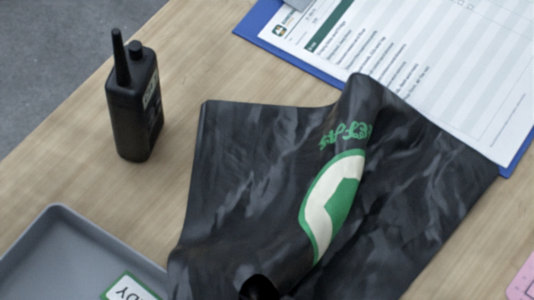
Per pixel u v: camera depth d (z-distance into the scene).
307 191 0.972
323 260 0.978
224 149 1.038
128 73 0.929
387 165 1.032
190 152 1.040
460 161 1.025
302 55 1.098
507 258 0.985
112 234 0.992
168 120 1.059
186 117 1.061
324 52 1.101
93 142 1.045
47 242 0.984
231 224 0.986
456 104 1.069
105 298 0.952
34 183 1.020
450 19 1.126
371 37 1.112
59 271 0.969
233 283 0.879
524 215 1.009
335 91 1.080
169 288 0.925
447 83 1.083
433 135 1.049
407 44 1.108
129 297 0.953
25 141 1.044
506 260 0.984
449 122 1.058
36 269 0.969
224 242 0.944
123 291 0.956
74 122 1.056
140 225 0.998
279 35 1.112
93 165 1.031
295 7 1.127
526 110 1.067
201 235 0.979
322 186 0.963
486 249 0.990
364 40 1.110
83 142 1.044
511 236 0.997
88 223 0.959
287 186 1.000
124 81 0.933
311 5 1.133
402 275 0.972
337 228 0.944
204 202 1.008
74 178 1.023
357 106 1.002
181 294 0.914
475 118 1.061
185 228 0.990
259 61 1.099
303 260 0.909
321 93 1.079
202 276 0.905
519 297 0.962
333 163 0.975
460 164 1.023
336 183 0.960
